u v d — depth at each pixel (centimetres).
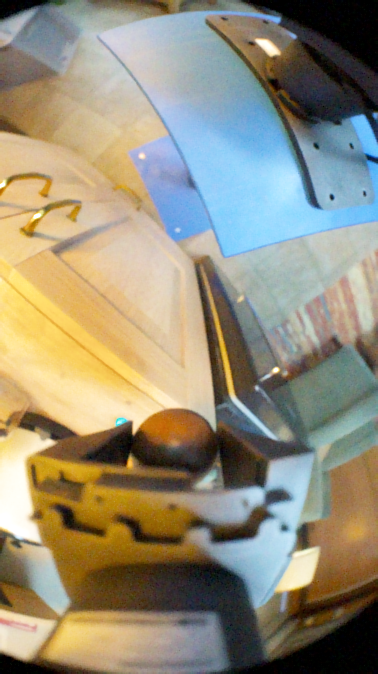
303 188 10.5
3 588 13.5
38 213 20.5
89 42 28.0
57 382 26.4
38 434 28.9
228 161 10.8
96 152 74.7
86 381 25.3
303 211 11.6
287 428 37.6
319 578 54.9
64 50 29.9
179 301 49.9
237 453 9.0
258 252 93.6
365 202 8.6
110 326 24.6
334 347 116.0
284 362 129.4
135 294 33.8
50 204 21.1
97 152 74.7
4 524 18.4
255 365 35.6
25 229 21.0
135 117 62.8
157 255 56.5
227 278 94.4
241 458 8.4
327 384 94.1
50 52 24.3
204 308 62.4
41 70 34.7
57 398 28.7
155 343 31.5
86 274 27.7
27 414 32.3
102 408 28.3
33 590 19.2
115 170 79.9
